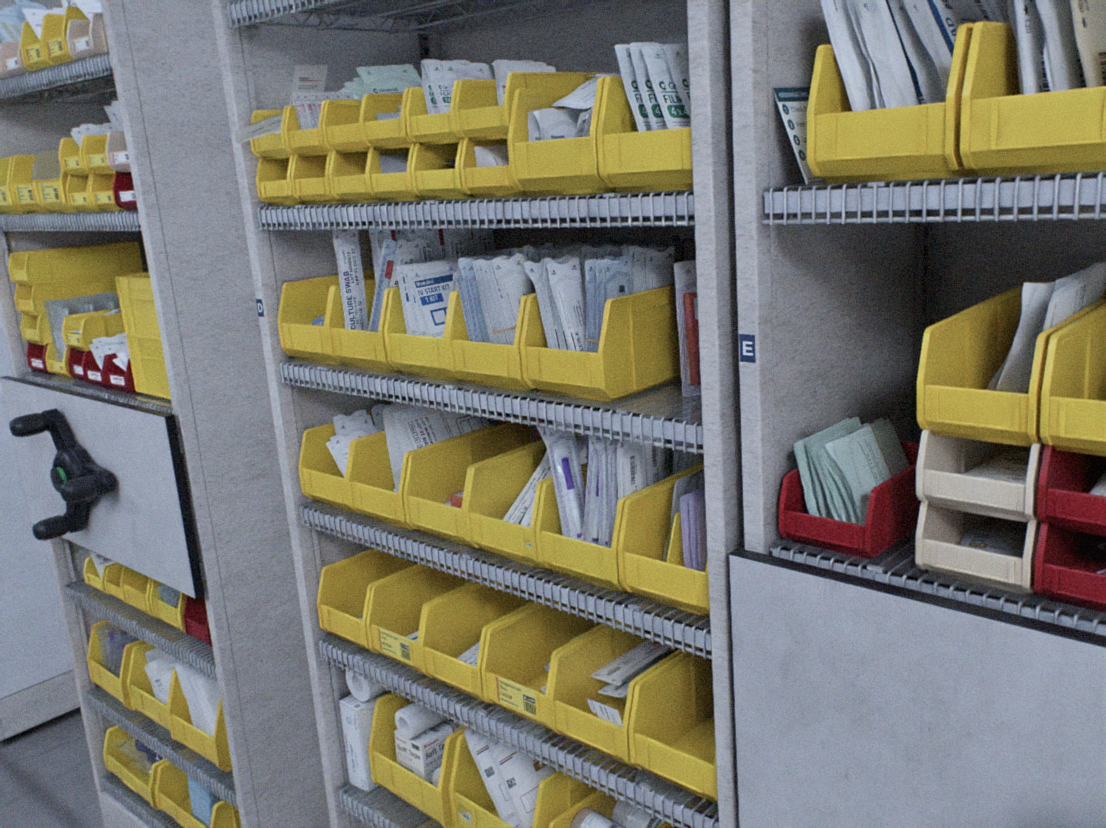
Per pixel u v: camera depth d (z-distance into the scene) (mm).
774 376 1088
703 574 1205
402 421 1682
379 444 1697
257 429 2112
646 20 1591
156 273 1918
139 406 2067
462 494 1601
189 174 1945
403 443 1686
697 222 1072
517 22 1770
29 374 2517
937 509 1015
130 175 2002
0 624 3337
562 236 1811
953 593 983
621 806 1648
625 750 1357
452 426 1725
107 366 2228
